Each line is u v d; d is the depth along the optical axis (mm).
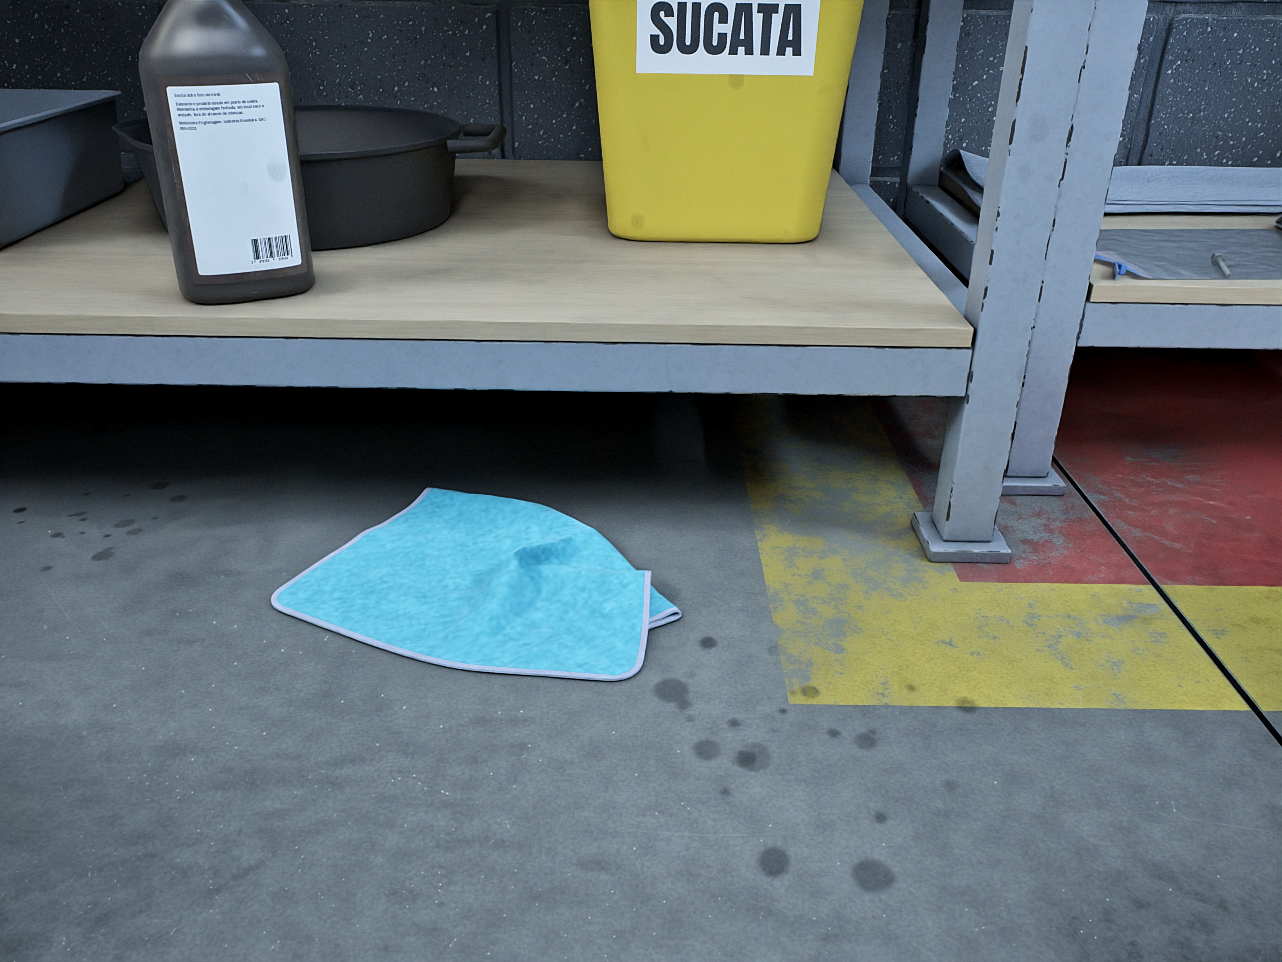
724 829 581
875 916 530
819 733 654
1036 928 525
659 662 716
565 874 551
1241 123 1340
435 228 1006
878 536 874
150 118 729
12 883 541
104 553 832
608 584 770
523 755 632
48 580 796
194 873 548
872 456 1012
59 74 1318
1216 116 1336
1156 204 1125
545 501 921
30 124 938
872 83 1258
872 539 869
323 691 683
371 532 857
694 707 674
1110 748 645
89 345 772
